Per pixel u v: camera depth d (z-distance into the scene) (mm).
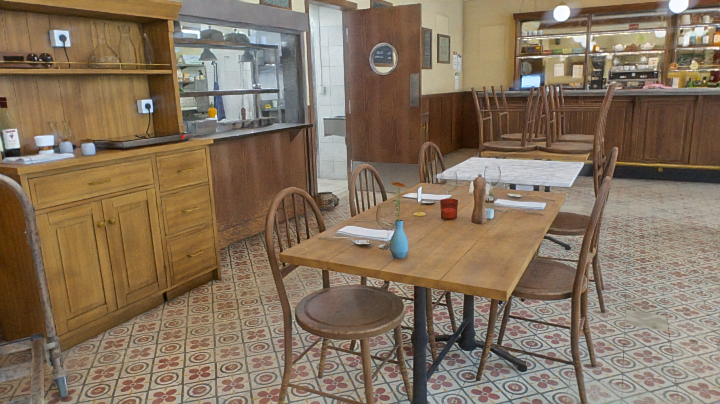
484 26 8975
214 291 3174
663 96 5928
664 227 4221
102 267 2579
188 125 4055
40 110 2664
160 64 3059
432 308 2242
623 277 3196
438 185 2505
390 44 5443
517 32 8529
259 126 4646
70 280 2434
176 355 2420
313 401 2038
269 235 1717
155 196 2838
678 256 3534
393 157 5722
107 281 2611
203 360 2369
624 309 2756
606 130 6315
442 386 2112
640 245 3791
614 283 3108
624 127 6217
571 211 4820
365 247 1590
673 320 2612
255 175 4337
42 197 2276
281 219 4697
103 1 2635
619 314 2700
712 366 2185
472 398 2025
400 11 5315
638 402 1962
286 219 1842
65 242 2396
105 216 2570
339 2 5281
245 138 4184
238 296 3088
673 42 7574
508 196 2224
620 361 2252
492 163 3118
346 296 1928
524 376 2164
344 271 1451
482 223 1806
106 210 2572
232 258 3780
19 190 1850
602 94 6134
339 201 5261
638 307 2774
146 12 2895
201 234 3173
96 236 2534
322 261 1481
